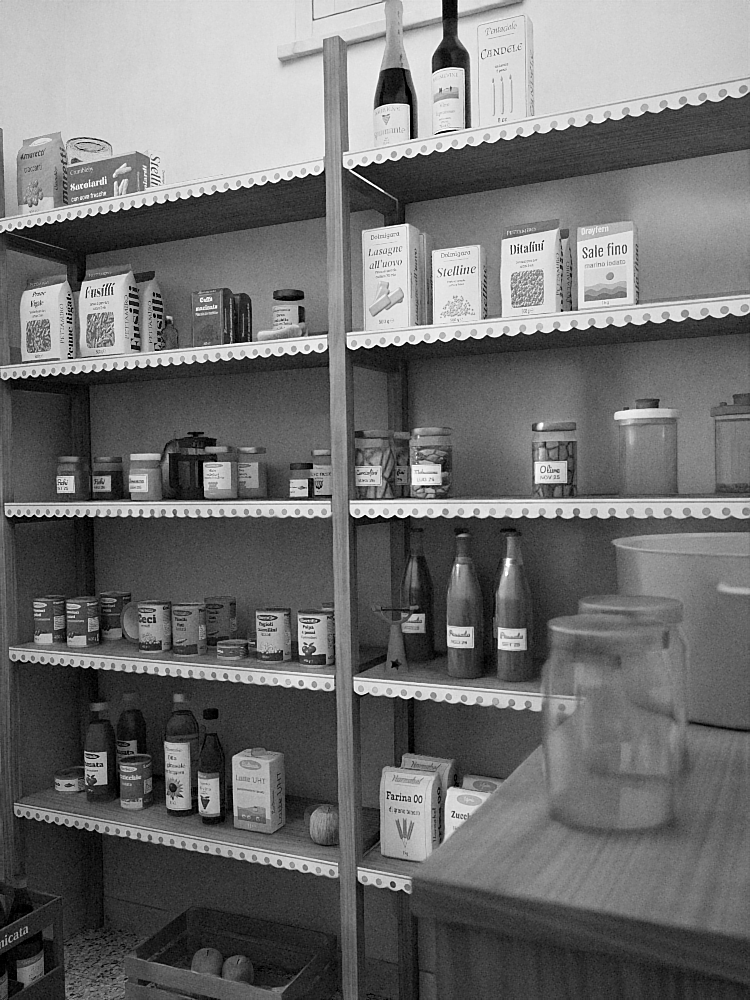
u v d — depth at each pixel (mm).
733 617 785
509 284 1671
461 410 1977
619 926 472
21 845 2209
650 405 1596
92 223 2117
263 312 2185
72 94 2416
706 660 801
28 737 2301
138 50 2318
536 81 1881
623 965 482
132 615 2227
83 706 2425
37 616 2188
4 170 2242
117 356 2001
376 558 2078
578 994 493
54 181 2125
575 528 1879
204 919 2266
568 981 495
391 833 1813
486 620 1969
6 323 2176
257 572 2218
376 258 1768
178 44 2264
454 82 1716
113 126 2361
